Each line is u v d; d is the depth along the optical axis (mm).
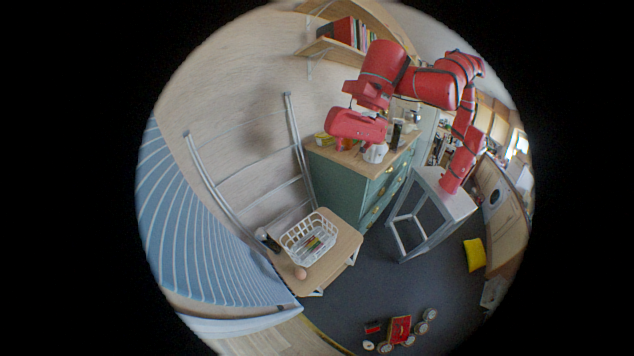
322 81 509
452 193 502
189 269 76
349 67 544
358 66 537
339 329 521
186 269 68
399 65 145
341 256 460
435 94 136
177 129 132
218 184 369
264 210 681
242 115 347
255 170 529
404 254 859
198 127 216
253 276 337
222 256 235
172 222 84
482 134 226
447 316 341
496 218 635
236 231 564
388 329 458
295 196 838
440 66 92
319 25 211
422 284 708
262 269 481
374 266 931
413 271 829
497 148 1030
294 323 542
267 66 278
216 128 285
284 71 346
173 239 70
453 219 393
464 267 655
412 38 525
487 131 1074
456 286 544
